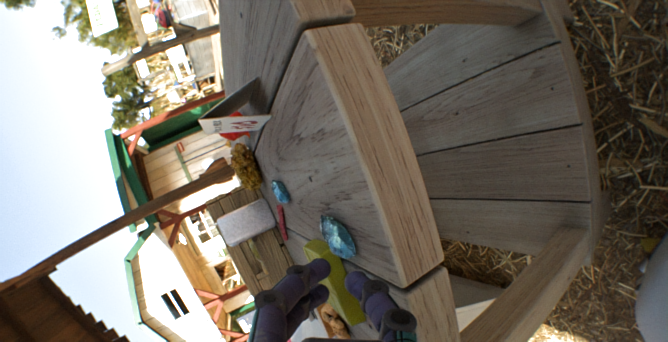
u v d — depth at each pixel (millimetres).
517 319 270
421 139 669
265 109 216
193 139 4546
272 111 197
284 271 599
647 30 191
